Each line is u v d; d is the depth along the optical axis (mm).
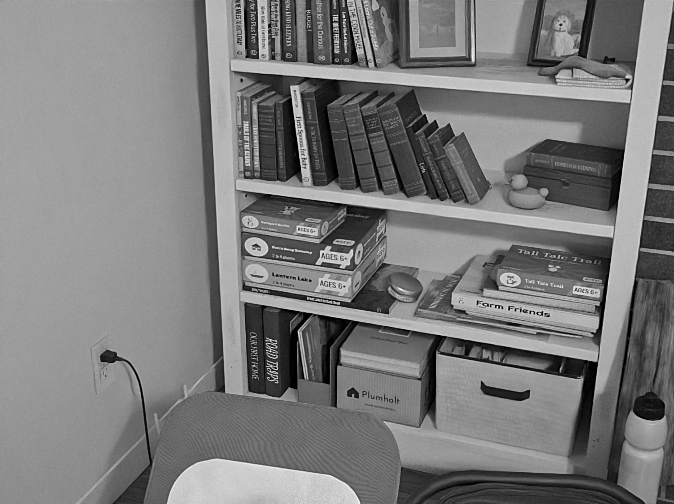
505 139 2198
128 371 2158
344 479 1418
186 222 2320
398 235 2387
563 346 2022
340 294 2183
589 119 2113
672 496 1864
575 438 2190
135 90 2024
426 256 2381
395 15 2067
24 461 1837
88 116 1876
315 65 1997
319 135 2070
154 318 2237
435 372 2335
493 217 1970
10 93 1651
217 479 1439
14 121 1671
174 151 2217
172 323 2325
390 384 2231
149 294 2199
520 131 2179
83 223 1911
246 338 2343
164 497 1451
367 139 2033
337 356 2296
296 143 2180
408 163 2012
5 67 1630
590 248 2221
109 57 1917
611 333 1968
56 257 1841
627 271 1908
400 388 2225
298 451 1444
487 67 1978
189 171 2299
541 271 2016
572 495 1518
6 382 1751
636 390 1874
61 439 1944
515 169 2216
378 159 2036
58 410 1920
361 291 2242
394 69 1960
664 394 1828
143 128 2075
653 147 1858
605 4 2014
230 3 2024
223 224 2213
